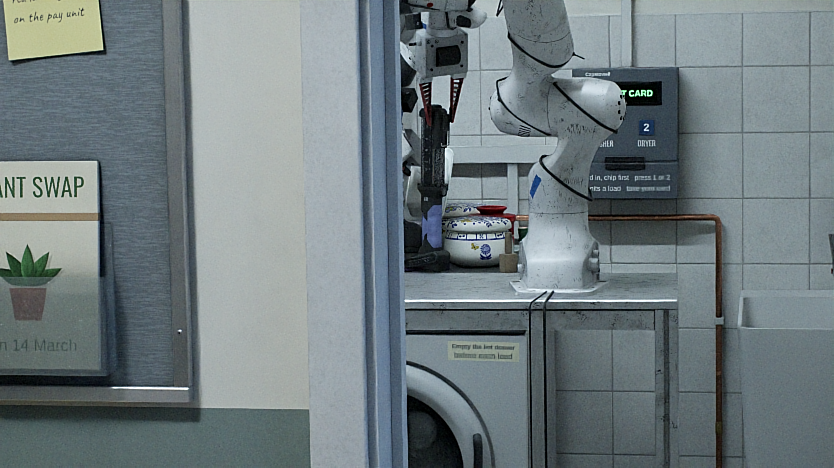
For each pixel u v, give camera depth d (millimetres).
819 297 4475
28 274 2003
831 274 4592
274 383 2002
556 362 4725
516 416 4116
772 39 4558
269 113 1973
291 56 1963
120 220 1998
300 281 1986
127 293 2005
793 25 4546
